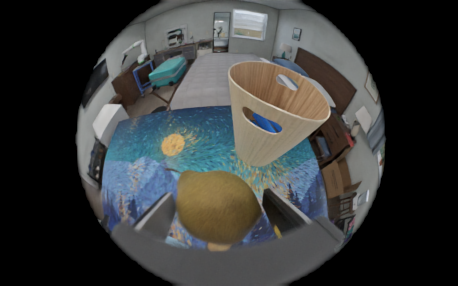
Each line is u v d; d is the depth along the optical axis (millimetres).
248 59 1413
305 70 1469
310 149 459
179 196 76
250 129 219
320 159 1200
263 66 280
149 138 443
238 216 64
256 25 1796
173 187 339
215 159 413
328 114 157
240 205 69
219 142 455
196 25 1653
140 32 908
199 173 100
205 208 63
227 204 67
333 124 873
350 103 710
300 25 889
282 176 385
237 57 1450
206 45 2131
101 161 870
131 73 1290
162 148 421
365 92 329
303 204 316
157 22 1008
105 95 869
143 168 360
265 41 2259
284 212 51
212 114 542
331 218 667
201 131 481
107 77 717
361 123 457
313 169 400
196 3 828
